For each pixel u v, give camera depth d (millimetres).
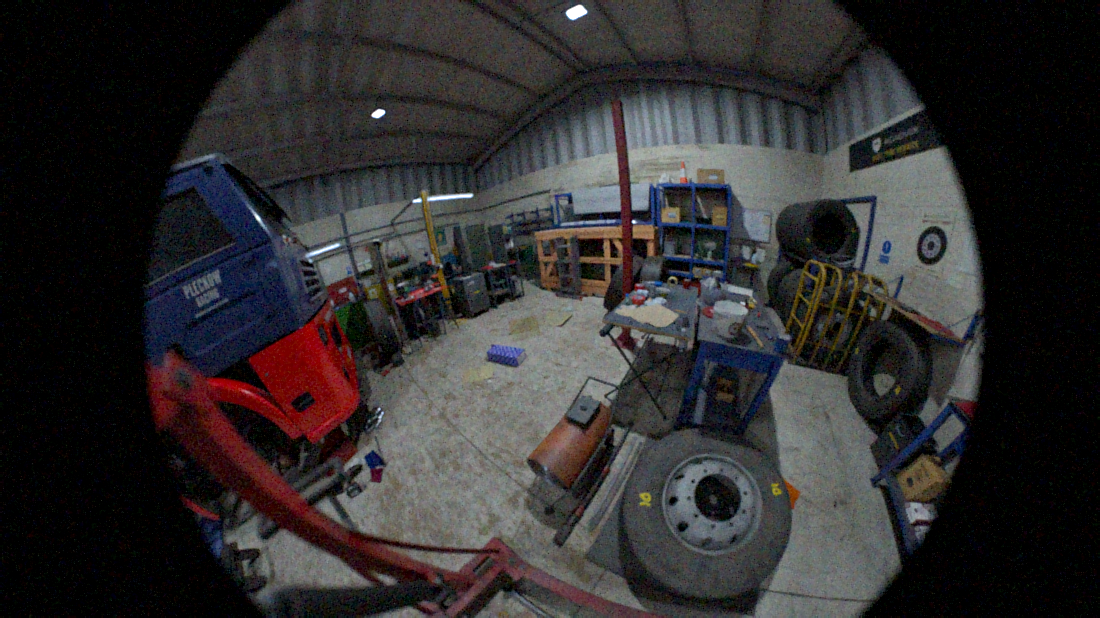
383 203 4292
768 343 904
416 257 5557
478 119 4004
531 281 6086
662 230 3900
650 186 3286
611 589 544
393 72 1499
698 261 3384
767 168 2239
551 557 742
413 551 657
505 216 6069
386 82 1617
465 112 3537
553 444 1062
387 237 4583
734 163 2588
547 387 2119
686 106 2518
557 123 4128
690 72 1976
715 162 2797
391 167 4104
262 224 482
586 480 1201
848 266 1025
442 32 1185
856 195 950
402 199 4691
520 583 595
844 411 908
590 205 4115
